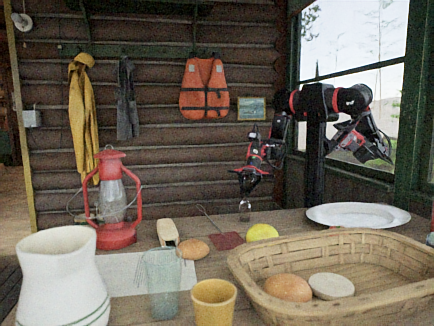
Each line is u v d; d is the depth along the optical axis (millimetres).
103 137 2349
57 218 2380
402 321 554
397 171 1384
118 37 2262
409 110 1303
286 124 1335
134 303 619
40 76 2204
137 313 588
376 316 523
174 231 888
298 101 1259
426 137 1265
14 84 2164
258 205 2602
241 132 2536
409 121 1306
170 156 2464
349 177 1689
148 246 889
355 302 477
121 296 644
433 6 1200
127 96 2198
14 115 7020
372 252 764
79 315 445
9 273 2201
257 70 2497
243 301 620
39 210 2359
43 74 2198
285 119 1320
